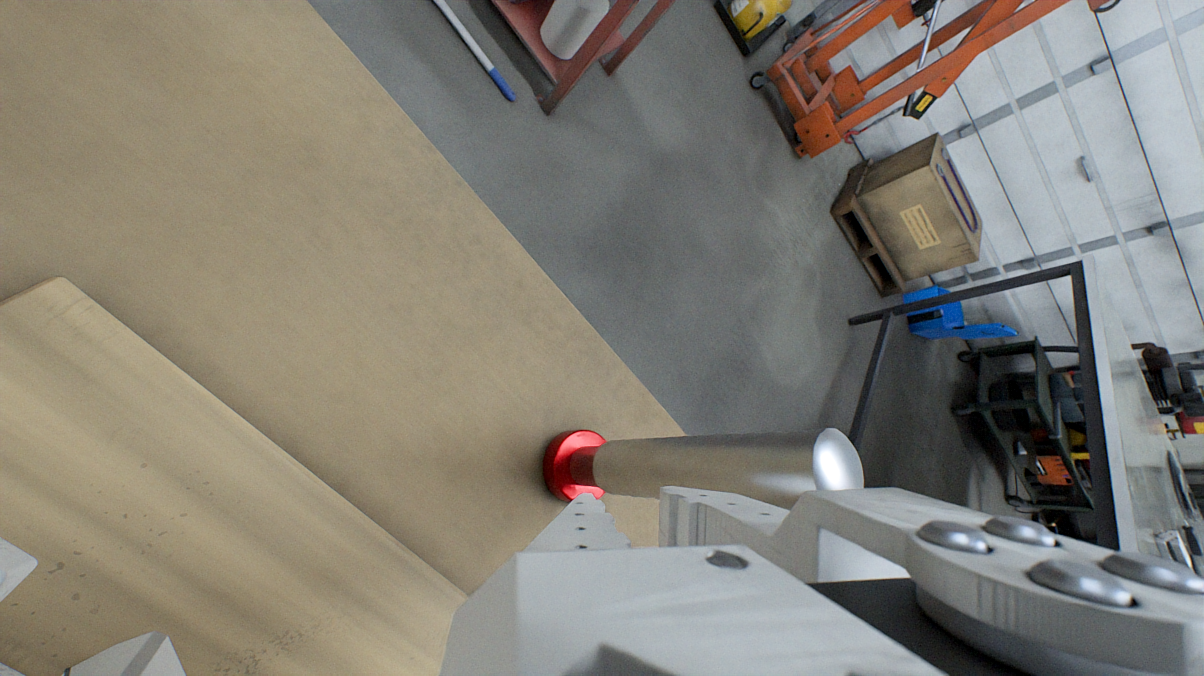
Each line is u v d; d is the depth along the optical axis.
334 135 0.182
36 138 0.133
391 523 0.166
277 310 0.159
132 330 0.136
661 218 1.661
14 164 0.129
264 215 0.162
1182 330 2.688
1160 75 2.087
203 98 0.159
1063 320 2.988
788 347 1.983
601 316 1.398
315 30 0.187
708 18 2.167
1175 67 2.049
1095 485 1.128
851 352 2.320
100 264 0.135
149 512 0.122
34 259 0.128
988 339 3.337
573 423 0.220
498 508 0.190
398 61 1.175
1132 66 2.113
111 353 0.124
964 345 3.417
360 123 0.190
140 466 0.123
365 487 0.163
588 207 1.460
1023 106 2.397
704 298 1.711
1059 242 2.715
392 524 0.166
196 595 0.124
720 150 1.989
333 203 0.177
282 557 0.136
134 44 0.151
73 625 0.111
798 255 2.205
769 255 2.048
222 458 0.133
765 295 1.961
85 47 0.143
